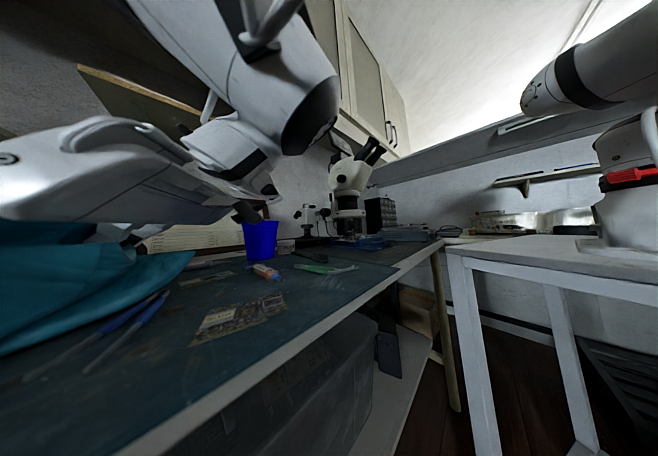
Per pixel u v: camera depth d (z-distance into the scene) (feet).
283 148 0.515
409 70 4.443
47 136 0.246
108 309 0.390
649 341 1.906
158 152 0.356
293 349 0.344
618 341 2.046
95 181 0.269
